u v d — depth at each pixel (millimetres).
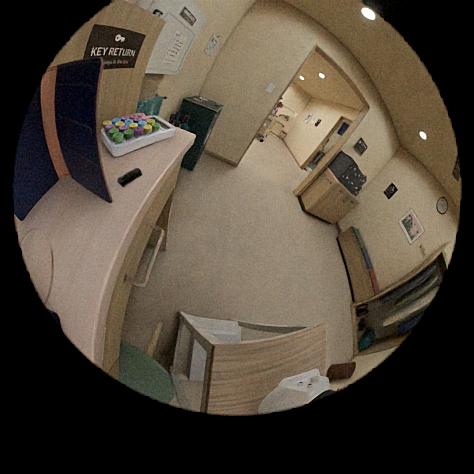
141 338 300
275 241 1370
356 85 953
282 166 3066
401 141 1125
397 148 1321
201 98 1157
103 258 72
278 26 680
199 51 649
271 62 1032
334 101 2829
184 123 1017
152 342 200
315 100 3913
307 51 849
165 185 263
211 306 676
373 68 568
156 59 291
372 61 482
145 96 493
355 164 1397
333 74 1529
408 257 688
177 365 213
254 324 452
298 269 1224
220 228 1176
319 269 1351
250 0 380
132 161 163
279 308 828
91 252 67
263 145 3475
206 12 298
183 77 745
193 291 704
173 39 270
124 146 150
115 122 150
